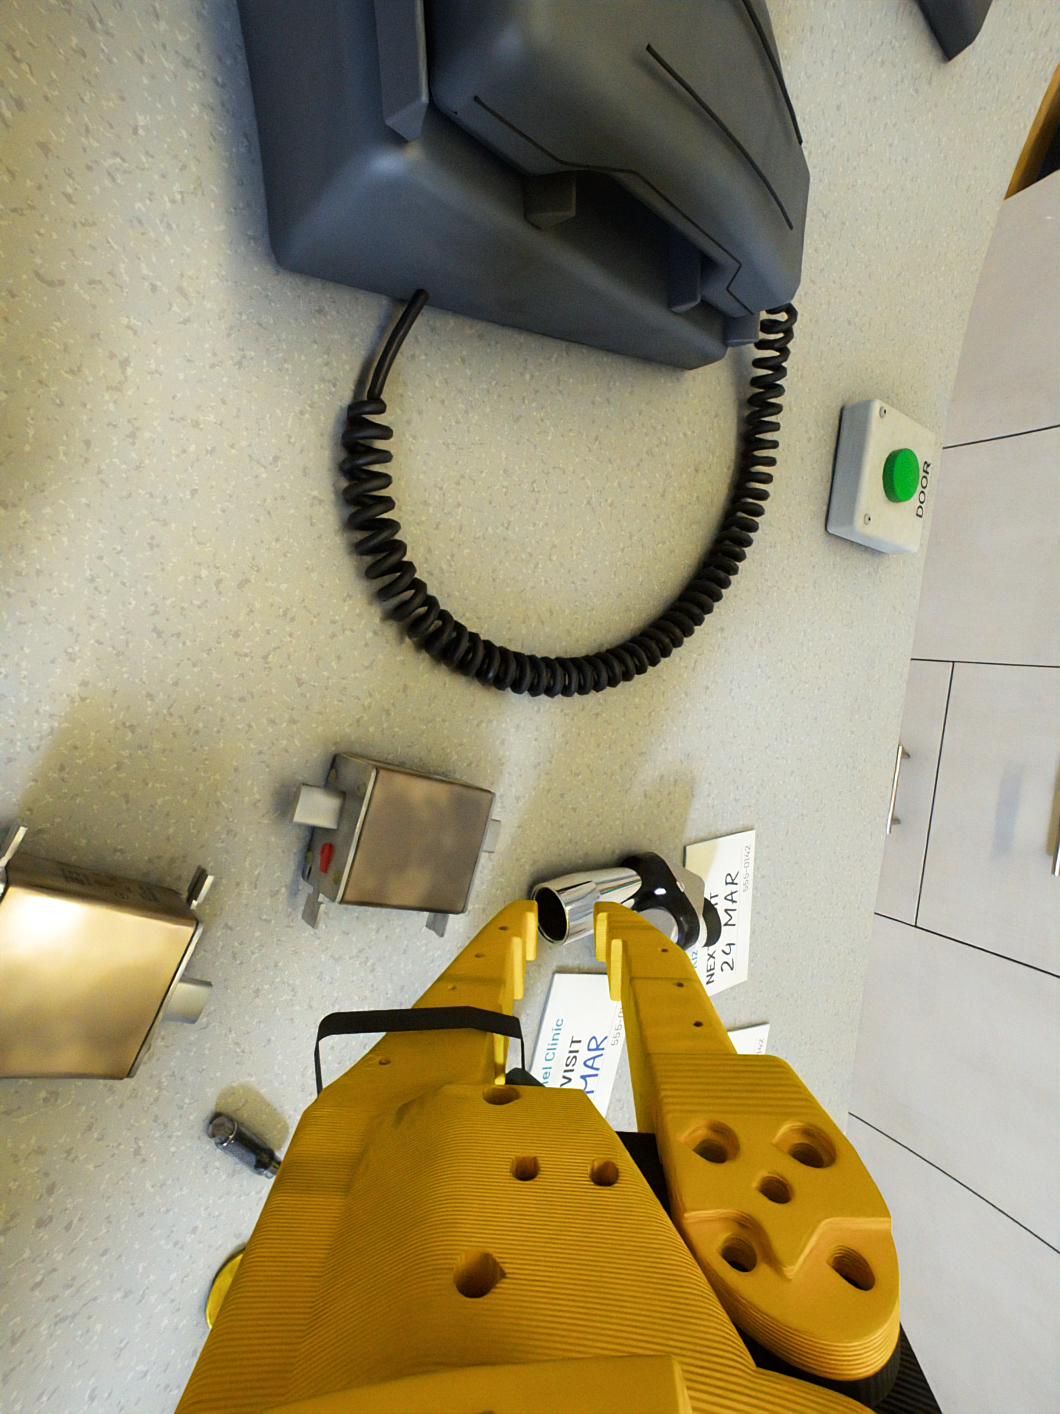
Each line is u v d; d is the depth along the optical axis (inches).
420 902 9.86
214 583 9.00
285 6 7.63
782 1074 3.66
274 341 9.10
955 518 55.26
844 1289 2.79
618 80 6.94
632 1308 2.64
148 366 8.34
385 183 7.11
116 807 8.65
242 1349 2.90
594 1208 2.94
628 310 10.28
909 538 16.96
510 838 12.13
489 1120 3.32
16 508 7.79
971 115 17.22
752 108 8.53
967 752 53.69
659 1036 4.55
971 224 18.09
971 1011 52.76
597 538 12.50
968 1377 54.34
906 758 56.67
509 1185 3.03
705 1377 2.50
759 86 8.60
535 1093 3.53
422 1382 2.15
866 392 16.67
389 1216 3.09
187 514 8.74
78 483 8.08
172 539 8.67
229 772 9.36
